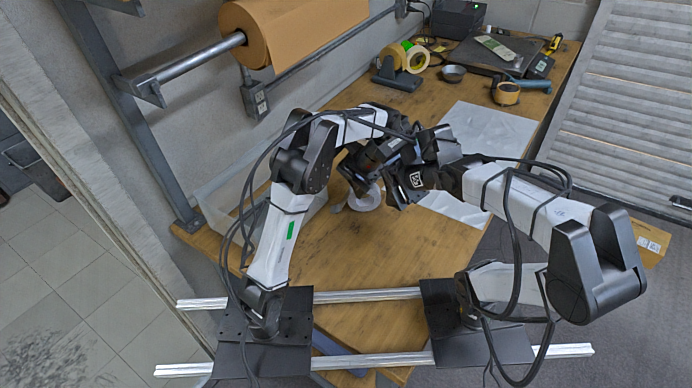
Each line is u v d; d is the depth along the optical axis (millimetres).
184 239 1014
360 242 951
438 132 641
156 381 1588
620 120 1911
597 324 1669
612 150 2013
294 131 596
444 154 645
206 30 908
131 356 1671
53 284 1970
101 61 690
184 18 850
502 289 588
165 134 921
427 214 1007
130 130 802
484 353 712
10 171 2440
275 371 707
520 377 1527
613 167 2070
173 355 1665
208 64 949
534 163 601
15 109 683
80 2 629
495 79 1402
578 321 425
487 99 1407
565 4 1791
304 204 635
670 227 2034
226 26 787
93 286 1948
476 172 563
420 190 739
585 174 2185
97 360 1666
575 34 1843
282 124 1290
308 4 822
